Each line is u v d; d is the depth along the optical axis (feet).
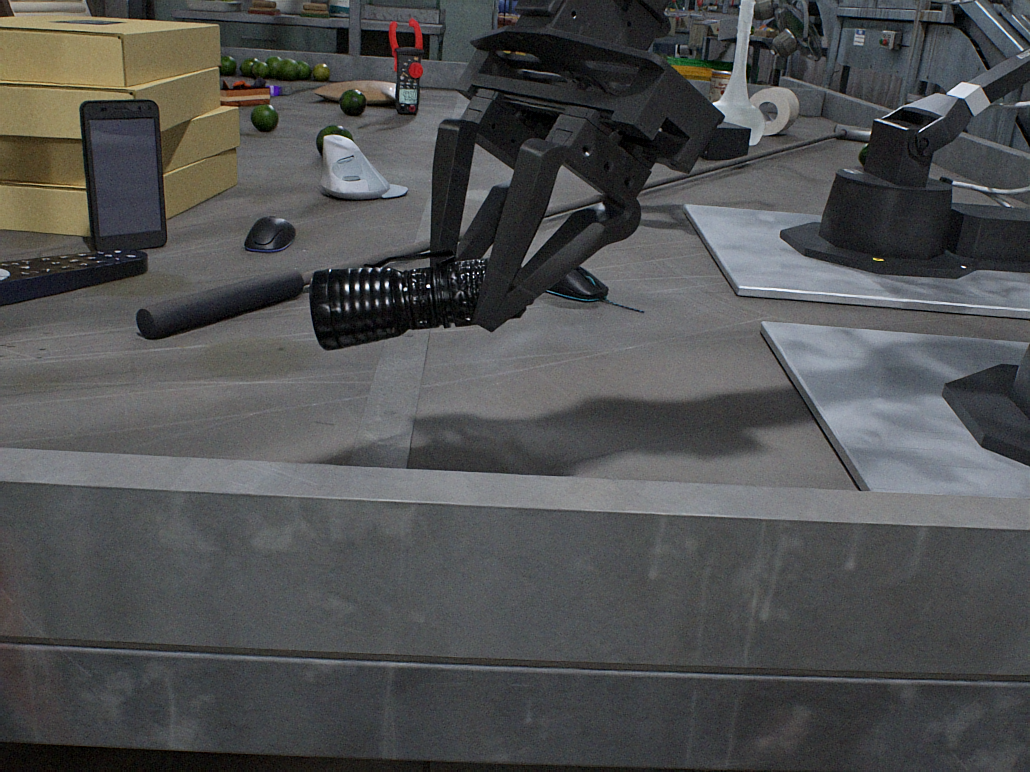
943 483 1.742
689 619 1.227
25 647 1.217
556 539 1.176
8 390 1.912
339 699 1.260
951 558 1.205
